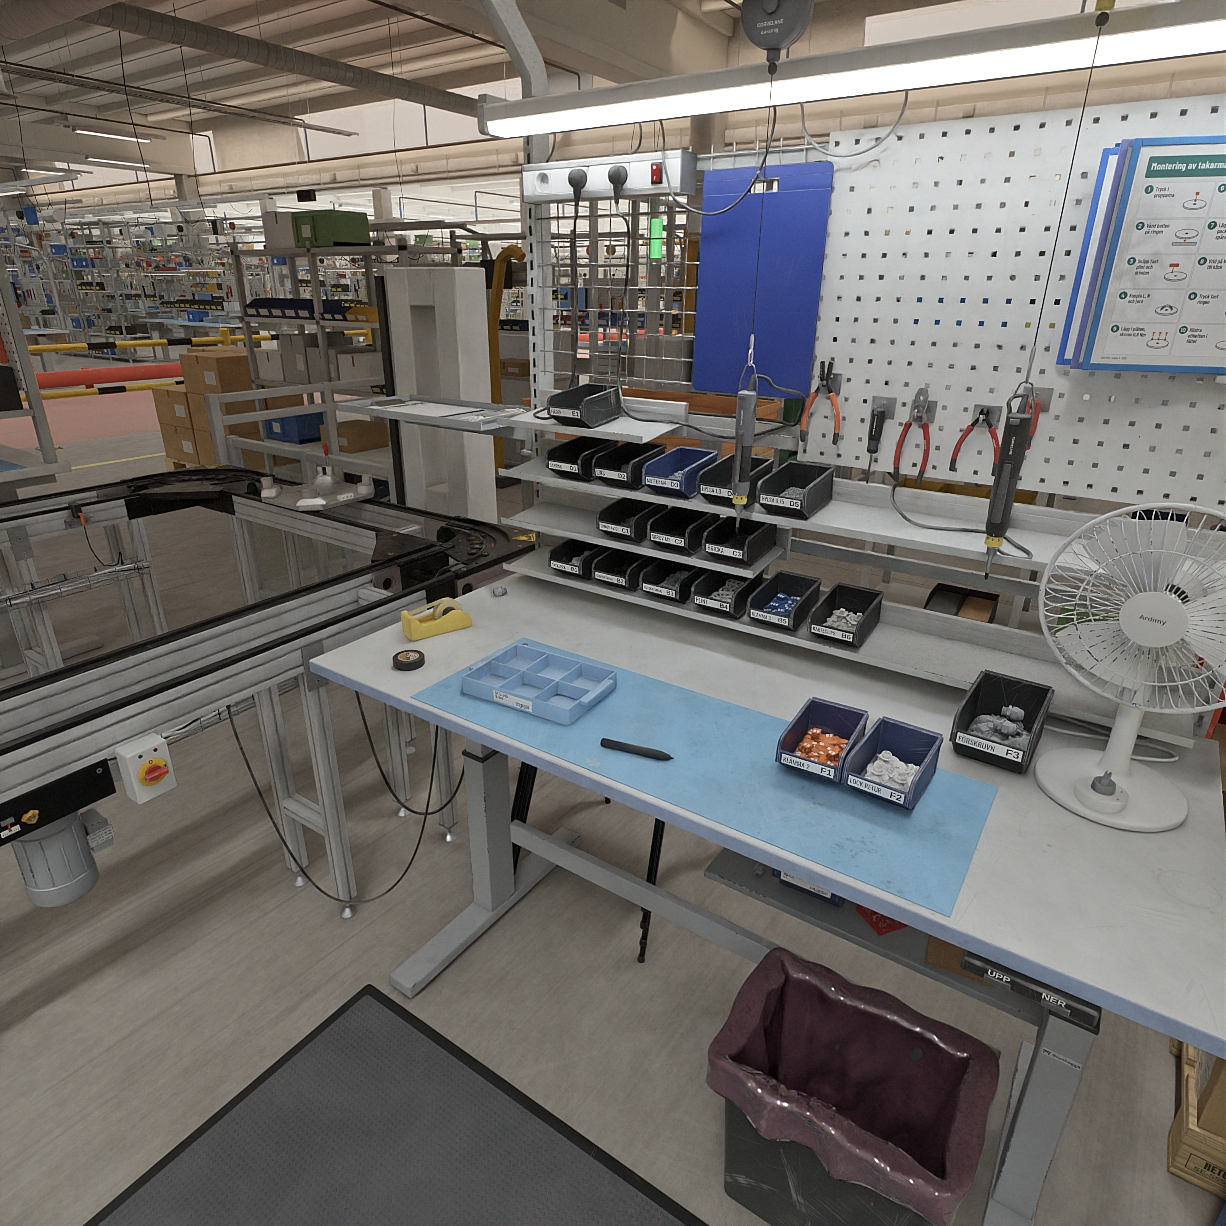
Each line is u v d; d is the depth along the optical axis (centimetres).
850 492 162.6
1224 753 237.5
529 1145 164.3
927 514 155.3
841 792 123.3
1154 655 107.8
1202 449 127.5
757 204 153.1
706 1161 162.5
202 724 201.6
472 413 224.0
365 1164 160.5
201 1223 150.2
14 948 212.9
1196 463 128.5
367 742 310.0
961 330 141.8
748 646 173.7
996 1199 150.9
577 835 251.0
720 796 122.1
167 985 202.1
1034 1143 142.1
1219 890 104.1
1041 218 129.9
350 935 218.1
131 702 157.9
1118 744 120.0
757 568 166.2
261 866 243.6
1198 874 106.9
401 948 214.0
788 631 166.5
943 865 107.9
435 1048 185.0
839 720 134.2
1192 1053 170.6
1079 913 100.1
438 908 227.8
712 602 170.1
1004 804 121.1
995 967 95.6
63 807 151.6
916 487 414.3
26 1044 186.2
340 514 316.1
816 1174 137.7
